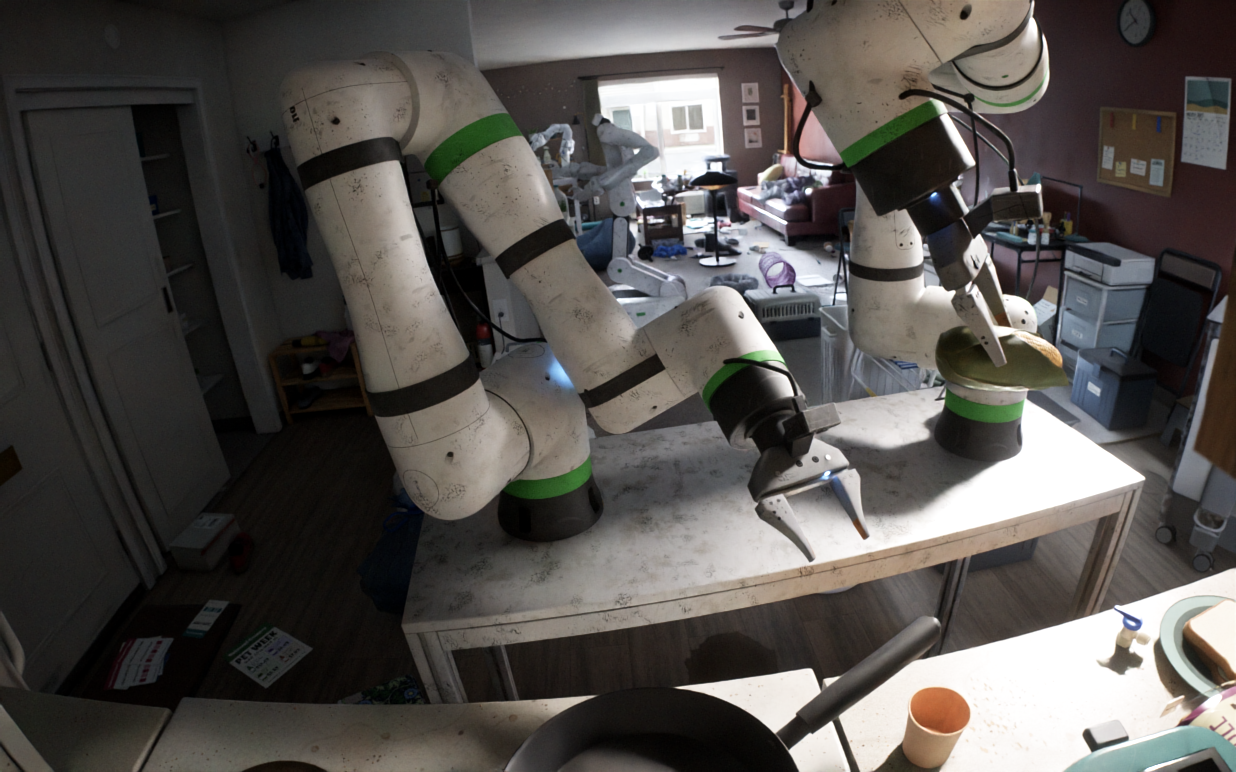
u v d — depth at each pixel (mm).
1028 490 852
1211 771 279
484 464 695
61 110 1926
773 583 789
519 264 750
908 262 936
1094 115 3037
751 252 6763
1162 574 1760
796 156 523
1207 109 2196
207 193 3070
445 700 817
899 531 817
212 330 3472
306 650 1963
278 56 3165
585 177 4124
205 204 3093
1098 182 3135
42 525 1757
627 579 798
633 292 4302
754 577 778
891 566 806
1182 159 2440
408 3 3103
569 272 756
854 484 672
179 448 2701
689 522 897
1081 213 3346
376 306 630
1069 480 856
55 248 1952
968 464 941
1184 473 1708
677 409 3420
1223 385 158
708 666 1798
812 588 802
